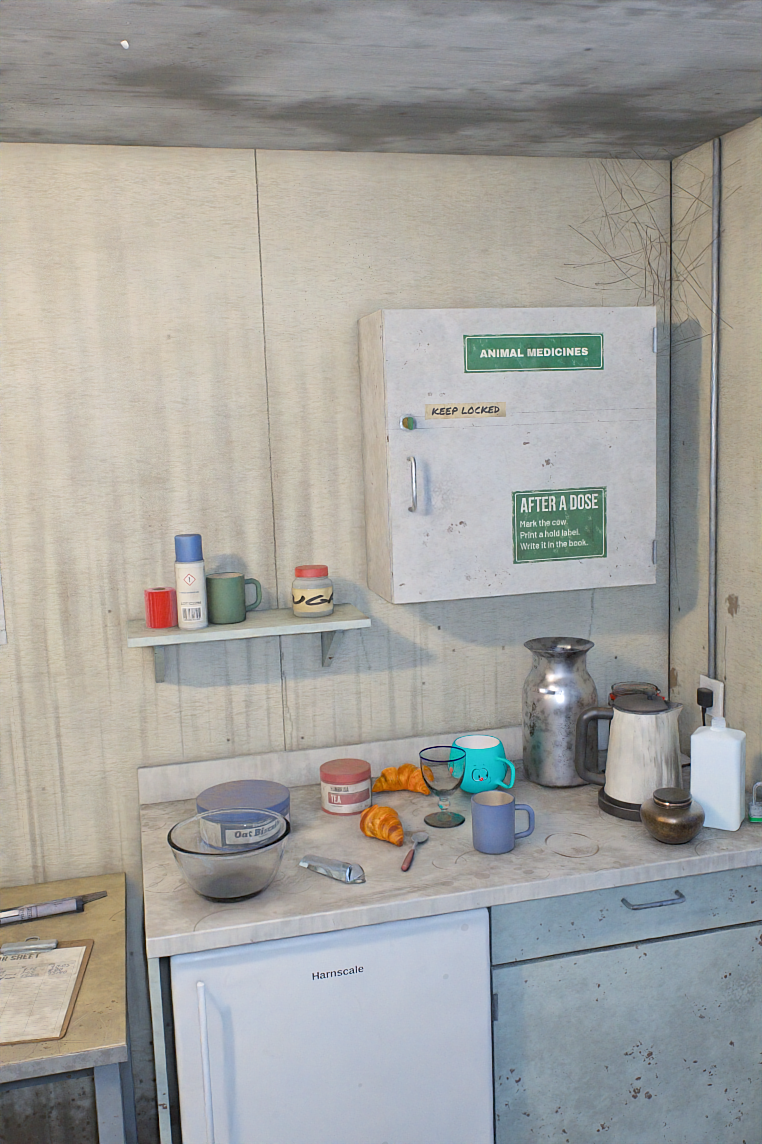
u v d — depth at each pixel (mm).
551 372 2089
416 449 2042
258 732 2275
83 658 2164
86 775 2197
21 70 1602
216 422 2168
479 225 2250
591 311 2093
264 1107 1752
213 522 2193
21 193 2021
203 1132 1731
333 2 1382
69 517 2121
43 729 2163
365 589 2293
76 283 2066
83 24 1427
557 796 2180
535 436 2099
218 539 2200
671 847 1908
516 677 2409
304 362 2196
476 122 1980
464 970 1810
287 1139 1770
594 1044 1956
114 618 2169
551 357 2085
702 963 1992
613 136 2115
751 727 2182
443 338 2026
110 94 1734
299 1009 1744
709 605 2278
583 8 1433
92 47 1515
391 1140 1818
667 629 2488
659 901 1913
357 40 1525
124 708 2198
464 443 2064
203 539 2192
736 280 2125
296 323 2182
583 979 1932
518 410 2083
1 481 2080
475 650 2375
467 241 2248
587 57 1634
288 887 1800
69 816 2199
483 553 2104
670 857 1865
